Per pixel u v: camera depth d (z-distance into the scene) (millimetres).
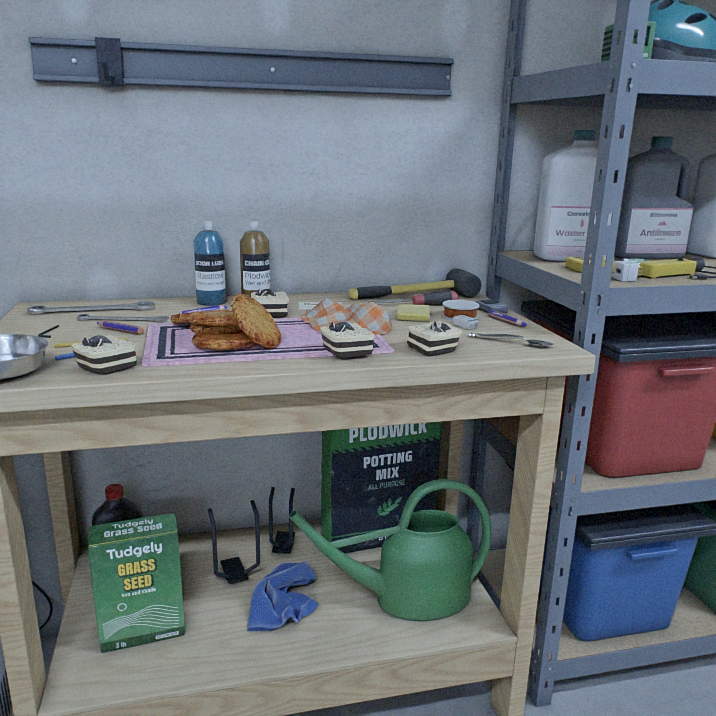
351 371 1098
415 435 1648
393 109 1551
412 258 1673
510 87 1530
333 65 1486
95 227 1482
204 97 1452
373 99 1534
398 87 1532
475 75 1570
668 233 1586
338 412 1160
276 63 1458
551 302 1714
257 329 1145
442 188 1635
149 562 1325
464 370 1145
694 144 1754
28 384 1005
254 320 1159
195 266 1478
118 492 1521
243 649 1370
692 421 1463
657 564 1564
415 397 1185
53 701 1237
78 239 1482
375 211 1615
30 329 1285
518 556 1392
